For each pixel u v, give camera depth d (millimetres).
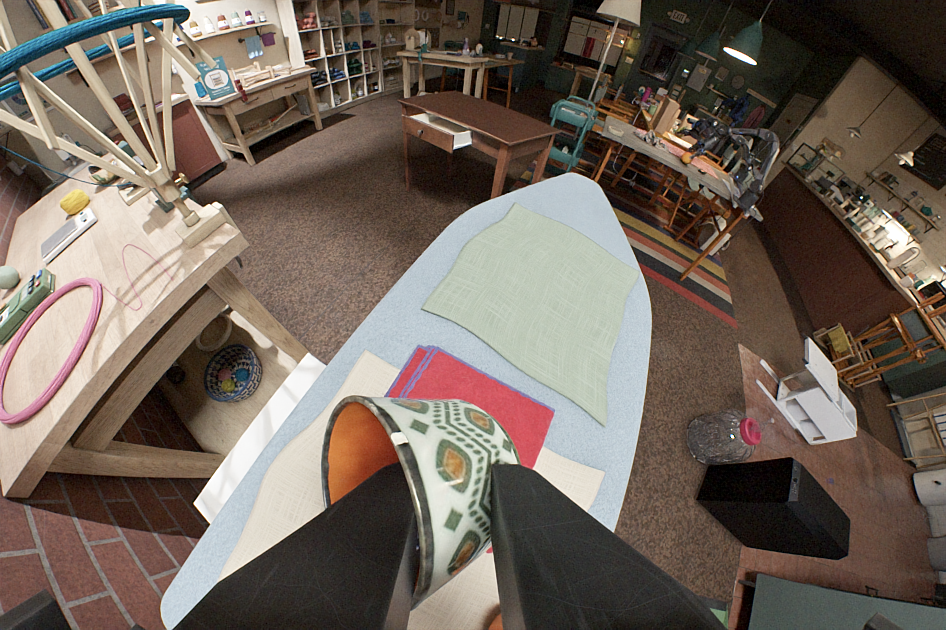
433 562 54
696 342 1373
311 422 239
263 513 182
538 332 317
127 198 455
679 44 3282
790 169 2187
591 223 462
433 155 2323
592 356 299
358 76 3048
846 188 2138
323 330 1237
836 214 1449
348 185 1952
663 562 724
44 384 196
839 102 1593
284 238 1576
